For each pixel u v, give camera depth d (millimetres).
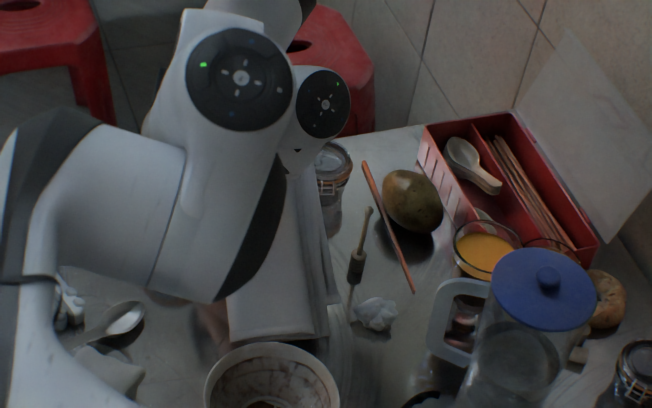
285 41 1182
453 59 2014
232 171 721
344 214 1561
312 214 1401
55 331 1363
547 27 1708
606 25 1566
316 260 1394
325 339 1407
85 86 2286
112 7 3034
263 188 751
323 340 1406
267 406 1319
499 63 1863
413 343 1421
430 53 2097
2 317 635
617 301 1476
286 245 1373
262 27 880
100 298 1407
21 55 2188
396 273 1498
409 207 1508
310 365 1312
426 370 1394
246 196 733
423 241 1545
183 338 1381
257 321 1350
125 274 743
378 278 1488
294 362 1321
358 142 1666
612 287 1497
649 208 1543
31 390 602
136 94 2806
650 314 1506
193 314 1408
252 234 743
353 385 1365
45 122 725
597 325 1466
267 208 753
